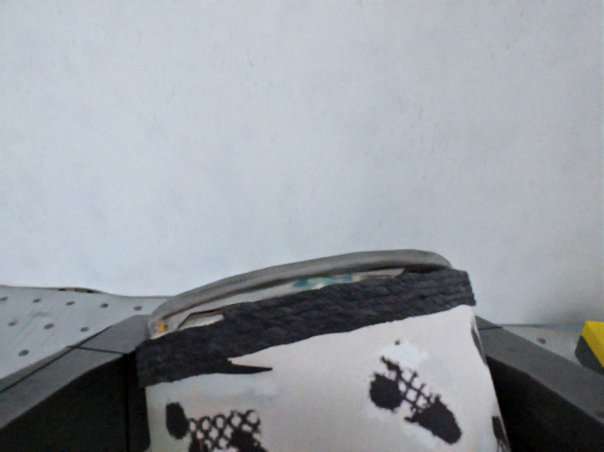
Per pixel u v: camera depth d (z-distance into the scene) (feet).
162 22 1.731
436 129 1.805
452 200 1.914
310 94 1.786
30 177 2.072
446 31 1.650
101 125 1.905
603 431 0.246
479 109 1.740
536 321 2.144
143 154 1.965
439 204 1.935
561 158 1.790
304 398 0.224
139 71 1.815
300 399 0.224
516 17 1.589
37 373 0.298
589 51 1.617
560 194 1.857
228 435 0.229
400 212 1.979
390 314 0.237
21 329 2.036
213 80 1.788
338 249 2.097
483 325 0.381
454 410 0.241
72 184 2.070
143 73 1.819
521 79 1.671
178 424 0.248
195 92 1.827
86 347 0.337
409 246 2.044
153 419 0.277
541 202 1.874
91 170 2.004
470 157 1.823
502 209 1.893
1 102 1.922
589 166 1.804
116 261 2.194
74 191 2.084
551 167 1.807
